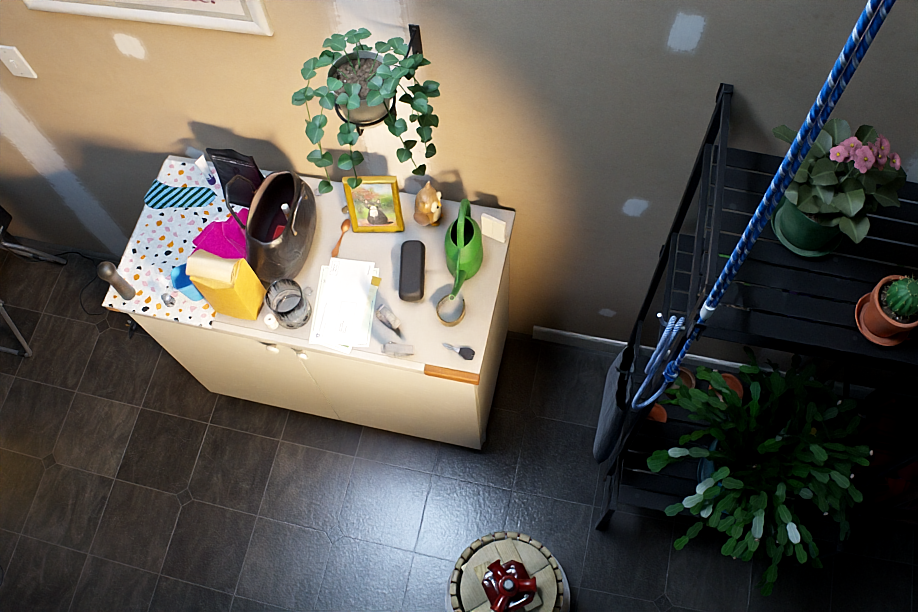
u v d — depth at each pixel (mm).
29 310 2917
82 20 1705
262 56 1706
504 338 2673
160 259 2024
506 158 1873
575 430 2680
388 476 2630
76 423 2727
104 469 2656
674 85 1521
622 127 1675
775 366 2062
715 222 1338
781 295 1449
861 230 1278
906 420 2456
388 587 2481
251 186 1895
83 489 2628
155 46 1745
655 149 1718
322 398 2412
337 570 2506
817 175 1306
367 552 2528
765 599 2431
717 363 2679
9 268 2995
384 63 1223
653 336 2617
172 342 2224
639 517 2553
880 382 2562
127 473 2649
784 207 1453
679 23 1372
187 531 2565
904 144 1512
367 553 2527
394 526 2561
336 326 1931
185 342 2193
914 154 1531
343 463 2652
